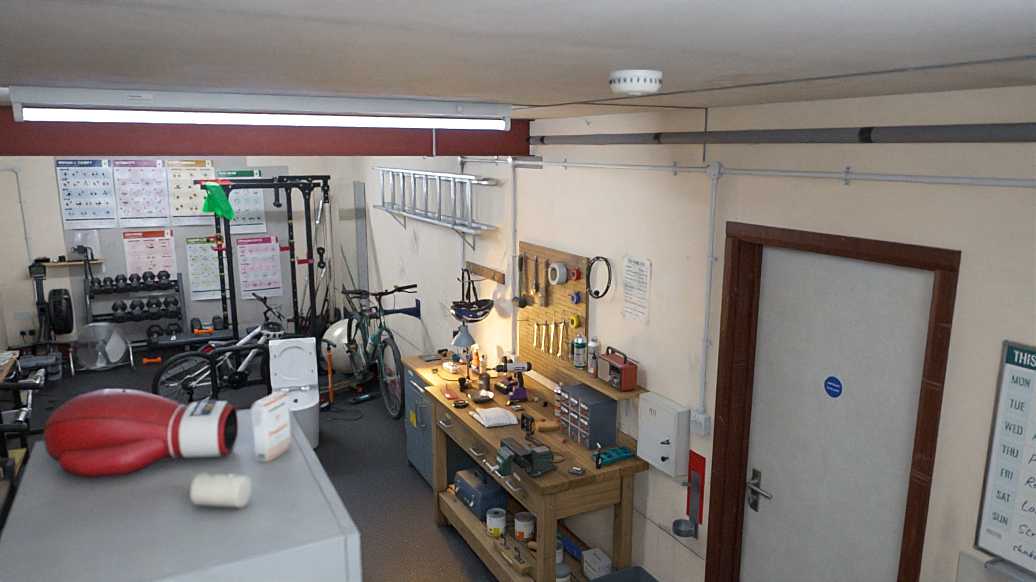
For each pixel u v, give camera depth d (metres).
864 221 2.244
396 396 6.898
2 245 7.655
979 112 1.907
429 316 5.956
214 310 8.754
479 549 3.953
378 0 0.801
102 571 0.929
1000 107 1.859
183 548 0.983
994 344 1.928
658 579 3.404
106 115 2.066
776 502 2.829
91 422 1.194
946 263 2.007
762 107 2.569
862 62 1.341
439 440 4.415
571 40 1.088
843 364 2.490
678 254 3.055
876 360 2.373
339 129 3.626
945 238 2.020
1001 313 1.904
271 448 1.261
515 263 4.444
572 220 3.797
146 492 1.142
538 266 4.126
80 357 7.456
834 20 0.909
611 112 3.219
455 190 5.200
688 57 1.282
